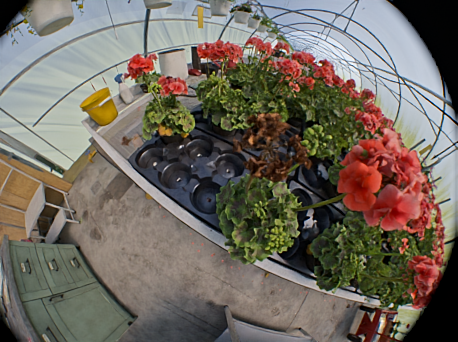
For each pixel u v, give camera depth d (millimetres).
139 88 762
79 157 1173
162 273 822
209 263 890
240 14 723
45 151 640
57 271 335
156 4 250
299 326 471
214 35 1633
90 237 882
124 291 679
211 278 824
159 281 782
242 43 2633
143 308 622
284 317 569
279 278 793
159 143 428
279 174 78
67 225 885
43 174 673
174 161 387
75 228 892
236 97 350
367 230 147
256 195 193
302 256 248
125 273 773
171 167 401
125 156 1398
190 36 1319
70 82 548
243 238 173
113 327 307
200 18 560
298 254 243
